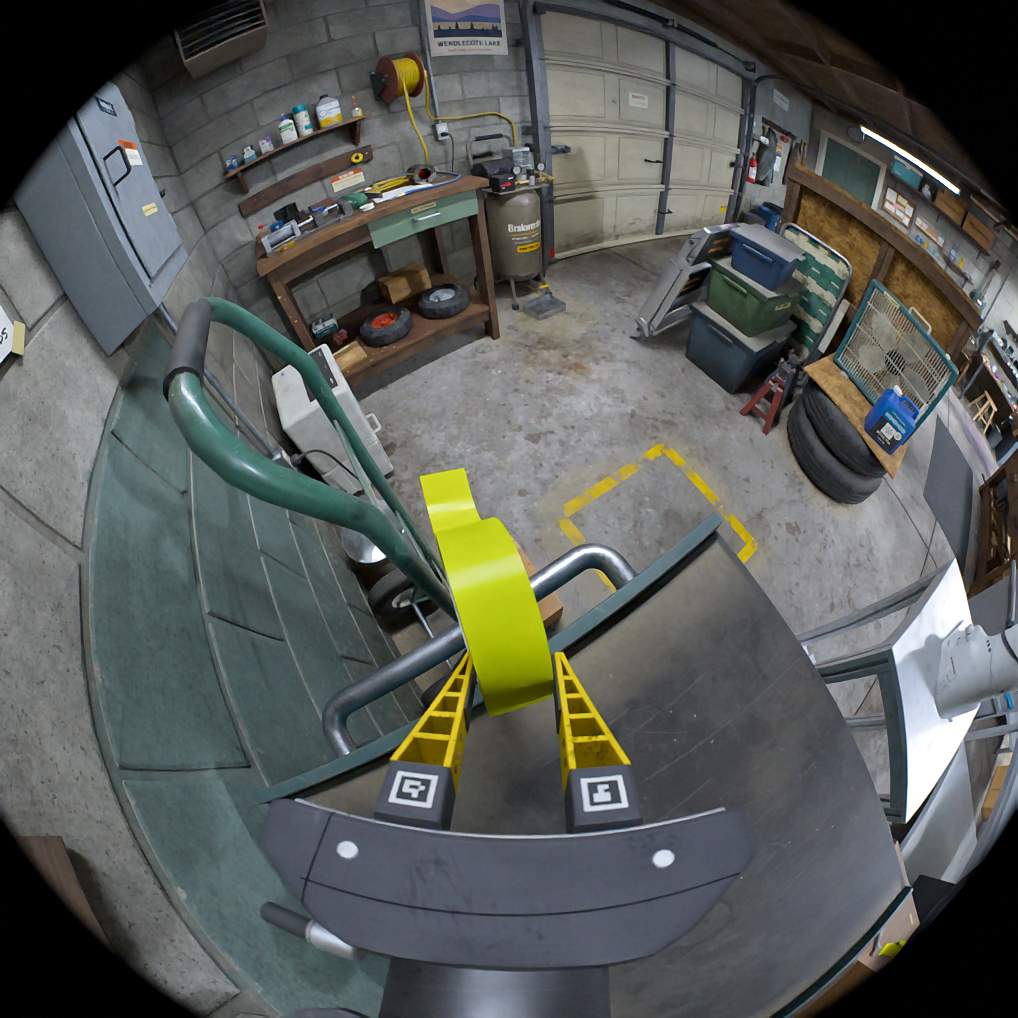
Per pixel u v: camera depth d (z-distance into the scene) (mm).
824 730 195
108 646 171
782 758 194
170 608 297
